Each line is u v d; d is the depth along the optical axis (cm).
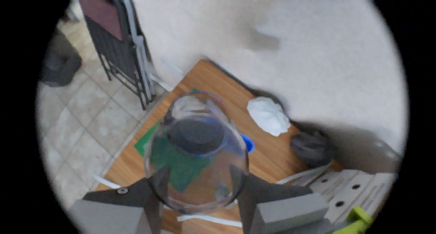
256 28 29.5
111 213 5.2
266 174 41.8
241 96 46.6
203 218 35.9
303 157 42.9
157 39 59.4
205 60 51.9
